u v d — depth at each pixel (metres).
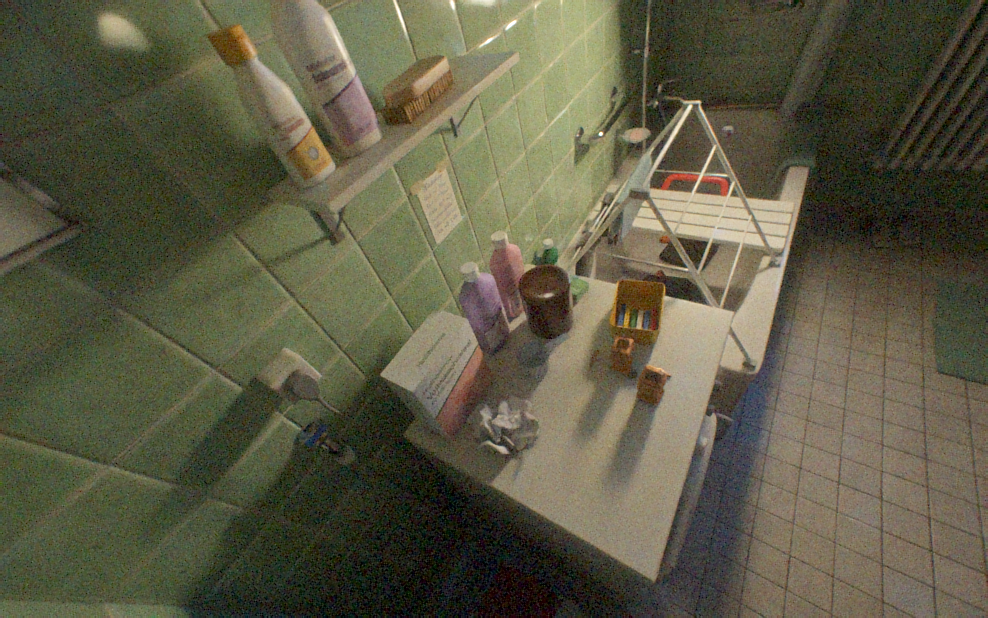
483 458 0.780
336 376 0.751
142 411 0.500
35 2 0.357
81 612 0.495
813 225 2.083
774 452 1.418
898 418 1.407
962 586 1.117
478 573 1.297
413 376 0.678
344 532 0.899
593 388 0.826
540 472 0.736
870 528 1.230
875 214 2.037
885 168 1.924
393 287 0.815
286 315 0.628
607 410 0.786
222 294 0.539
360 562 0.984
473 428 0.829
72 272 0.416
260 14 0.490
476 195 0.968
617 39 1.422
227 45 0.404
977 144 1.621
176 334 0.506
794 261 1.956
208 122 0.474
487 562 1.395
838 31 1.533
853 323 1.674
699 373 0.793
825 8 1.442
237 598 0.703
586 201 1.614
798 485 1.337
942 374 1.473
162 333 0.495
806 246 2.001
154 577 0.574
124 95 0.413
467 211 0.958
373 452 0.908
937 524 1.208
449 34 0.751
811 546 1.229
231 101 0.488
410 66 0.638
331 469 0.808
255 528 0.692
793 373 1.590
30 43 0.360
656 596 1.229
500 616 1.277
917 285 1.726
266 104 0.440
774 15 1.641
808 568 1.198
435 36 0.724
